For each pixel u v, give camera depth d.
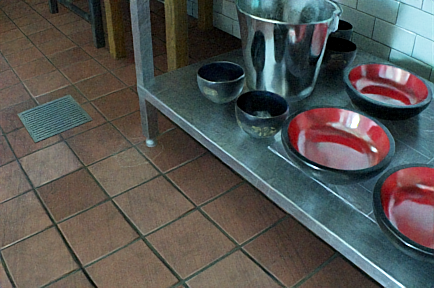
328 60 1.135
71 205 1.039
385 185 0.731
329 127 0.927
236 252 0.931
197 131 0.962
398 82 1.090
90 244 0.939
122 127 1.315
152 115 1.177
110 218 1.008
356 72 1.086
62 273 0.868
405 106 0.930
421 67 1.211
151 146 1.235
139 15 1.000
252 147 0.912
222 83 0.966
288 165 0.864
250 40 0.990
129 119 1.351
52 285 0.841
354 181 0.759
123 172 1.146
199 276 0.877
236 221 1.007
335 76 1.175
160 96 1.078
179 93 1.090
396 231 0.631
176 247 0.942
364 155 0.860
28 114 1.369
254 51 1.000
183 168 1.163
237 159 0.879
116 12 1.583
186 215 1.024
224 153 0.904
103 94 1.478
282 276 0.877
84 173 1.139
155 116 1.185
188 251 0.933
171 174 1.143
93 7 1.673
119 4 1.575
